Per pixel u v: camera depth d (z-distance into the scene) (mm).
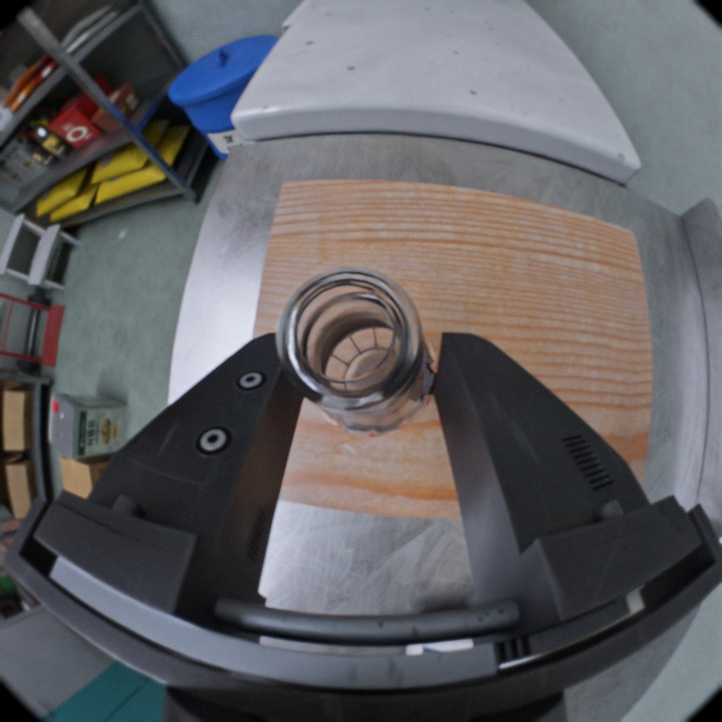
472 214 228
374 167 242
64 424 799
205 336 233
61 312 1257
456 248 225
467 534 60
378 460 209
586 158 250
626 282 209
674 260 207
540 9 351
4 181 668
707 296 188
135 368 1153
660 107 187
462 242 225
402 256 227
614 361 202
